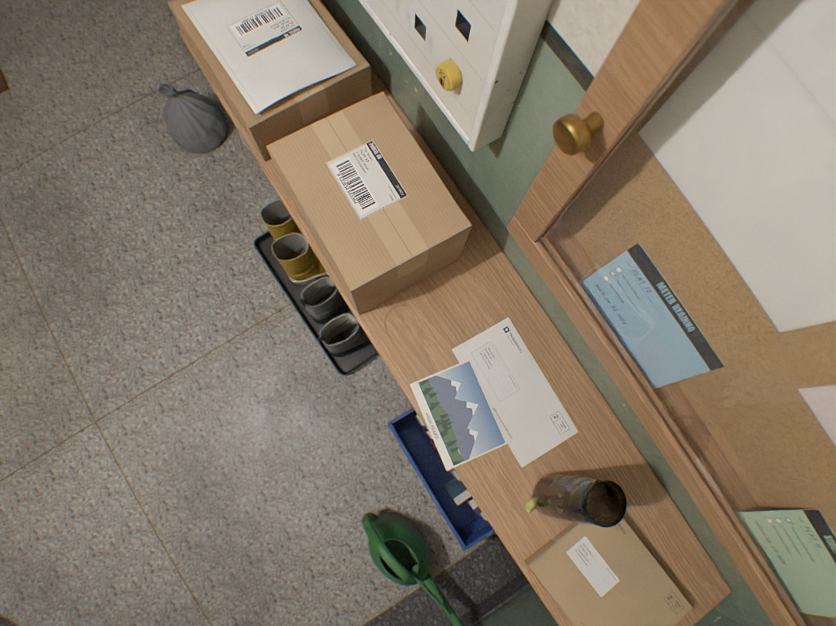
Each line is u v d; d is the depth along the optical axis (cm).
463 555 155.1
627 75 30.1
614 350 54.6
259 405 158.8
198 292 164.3
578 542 74.5
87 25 181.3
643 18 26.5
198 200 170.8
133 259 164.5
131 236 166.0
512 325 82.9
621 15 36.1
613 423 81.2
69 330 157.6
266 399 159.4
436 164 87.8
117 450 151.6
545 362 82.3
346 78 77.8
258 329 163.7
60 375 154.4
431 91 62.8
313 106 79.0
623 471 79.8
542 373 81.7
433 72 59.7
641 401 54.0
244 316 164.2
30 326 156.5
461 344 81.4
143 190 169.7
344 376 163.3
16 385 152.2
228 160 174.8
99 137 172.2
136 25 183.0
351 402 161.8
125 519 147.6
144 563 145.5
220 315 163.5
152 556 146.2
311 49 76.1
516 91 53.7
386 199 68.5
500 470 78.1
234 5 76.6
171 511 149.5
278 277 167.4
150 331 160.2
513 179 67.5
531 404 80.4
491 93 50.8
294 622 146.3
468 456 77.9
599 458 79.9
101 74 177.4
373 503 156.0
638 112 31.4
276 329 164.3
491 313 83.2
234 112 83.1
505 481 77.8
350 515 154.6
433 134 83.4
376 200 68.4
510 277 84.7
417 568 145.7
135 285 162.8
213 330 162.3
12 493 145.3
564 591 72.8
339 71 77.0
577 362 82.8
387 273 67.2
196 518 149.9
